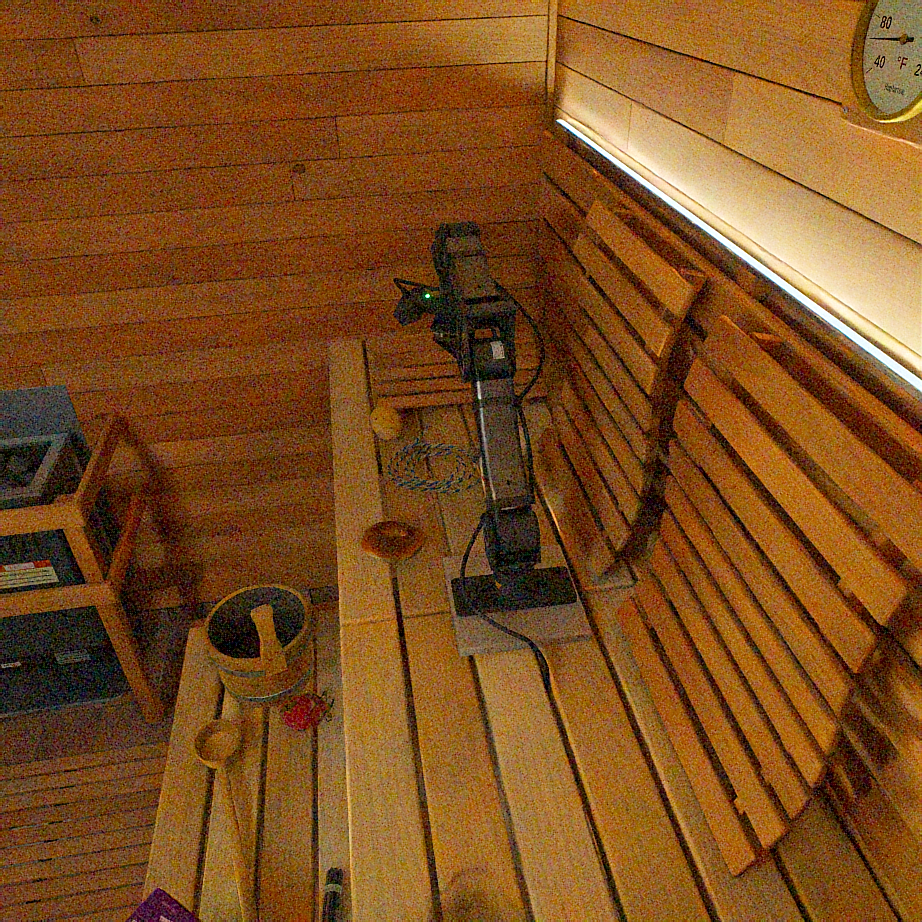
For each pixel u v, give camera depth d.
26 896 1.753
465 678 1.076
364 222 1.823
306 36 1.584
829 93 0.771
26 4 1.477
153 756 2.048
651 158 1.225
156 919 1.063
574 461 1.375
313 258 1.854
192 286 1.845
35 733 2.129
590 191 1.423
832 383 0.758
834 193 0.781
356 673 1.088
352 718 1.026
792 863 0.851
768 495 0.919
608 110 1.390
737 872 0.820
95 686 2.253
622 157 1.348
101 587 1.808
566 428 1.432
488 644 1.103
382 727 1.013
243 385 2.018
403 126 1.714
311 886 1.304
